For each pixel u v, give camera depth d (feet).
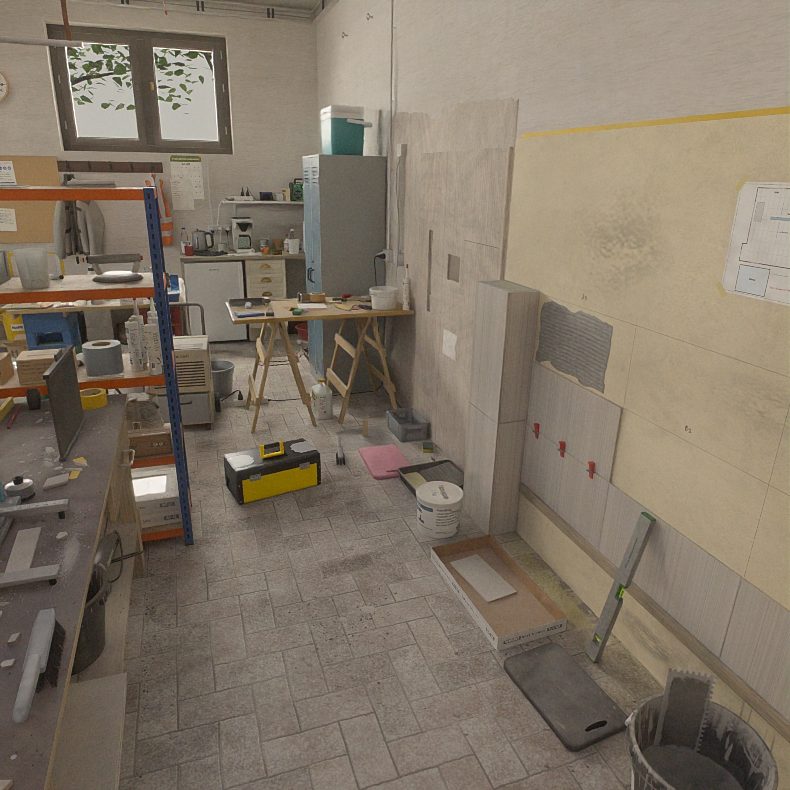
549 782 5.655
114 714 5.076
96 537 4.818
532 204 8.392
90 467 5.945
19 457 6.113
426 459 12.199
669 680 5.475
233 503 10.399
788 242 4.858
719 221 5.481
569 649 7.304
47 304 13.816
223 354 18.972
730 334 5.492
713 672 6.055
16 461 6.027
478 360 9.294
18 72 17.298
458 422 11.641
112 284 7.917
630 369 6.823
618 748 6.012
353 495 10.757
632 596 7.057
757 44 5.033
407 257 13.569
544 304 8.345
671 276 6.102
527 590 8.340
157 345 8.130
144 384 8.177
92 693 5.276
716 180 5.465
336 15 17.176
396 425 13.068
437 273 11.908
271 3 18.710
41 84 17.584
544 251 8.227
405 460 11.930
